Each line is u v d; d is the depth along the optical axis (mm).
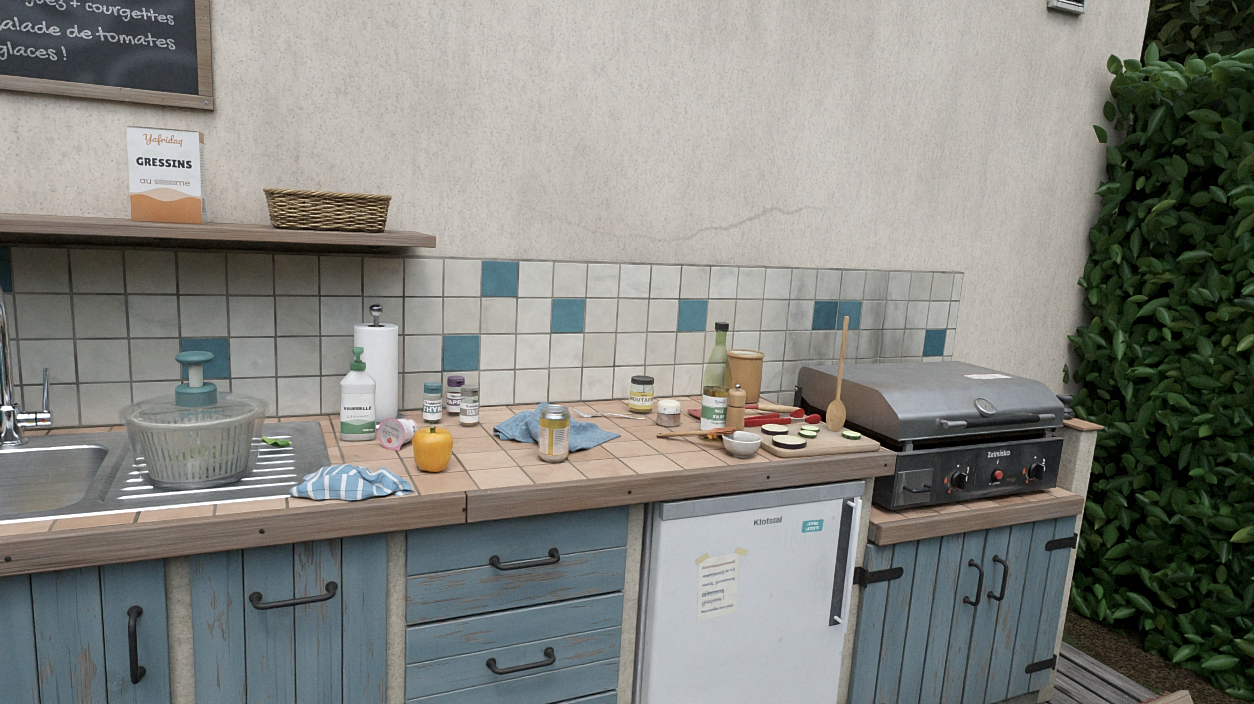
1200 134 2684
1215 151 2688
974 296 2866
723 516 1760
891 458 1936
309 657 1464
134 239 1751
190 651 1394
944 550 2137
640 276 2256
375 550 1477
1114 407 3010
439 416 1943
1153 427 2885
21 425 1605
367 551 1471
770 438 1932
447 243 2038
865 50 2465
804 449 1857
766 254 2455
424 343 2034
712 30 2235
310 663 1467
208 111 1763
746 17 2272
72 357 1721
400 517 1445
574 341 2209
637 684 1832
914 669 2178
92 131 1683
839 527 1914
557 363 2200
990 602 2260
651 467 1714
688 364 2381
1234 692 2613
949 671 2242
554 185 2128
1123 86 2909
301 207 1684
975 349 2920
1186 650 2754
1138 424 2884
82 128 1675
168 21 1694
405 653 1550
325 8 1821
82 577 1283
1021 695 2447
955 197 2736
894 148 2585
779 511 1825
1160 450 2810
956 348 2878
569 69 2085
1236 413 2603
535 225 2127
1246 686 2624
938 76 2604
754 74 2318
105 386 1756
